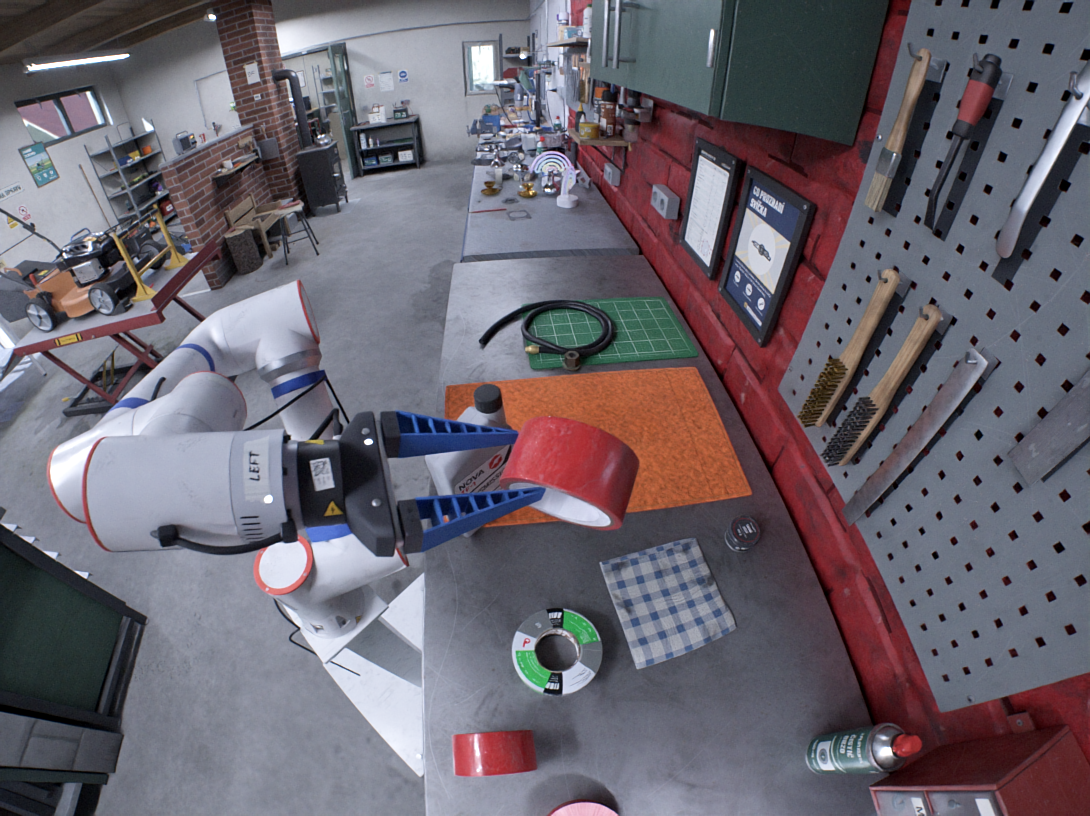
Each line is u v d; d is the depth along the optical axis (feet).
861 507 1.665
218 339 1.777
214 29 12.320
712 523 2.432
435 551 2.304
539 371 3.397
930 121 1.066
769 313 2.546
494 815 1.346
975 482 1.182
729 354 3.365
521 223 5.617
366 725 3.698
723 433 2.925
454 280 4.455
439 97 17.465
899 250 1.404
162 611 4.233
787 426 2.593
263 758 3.219
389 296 9.831
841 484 1.933
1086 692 0.617
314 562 2.014
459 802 1.380
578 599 2.121
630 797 1.403
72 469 0.720
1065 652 0.673
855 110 1.445
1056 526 0.776
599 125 4.904
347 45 14.723
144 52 11.819
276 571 1.935
